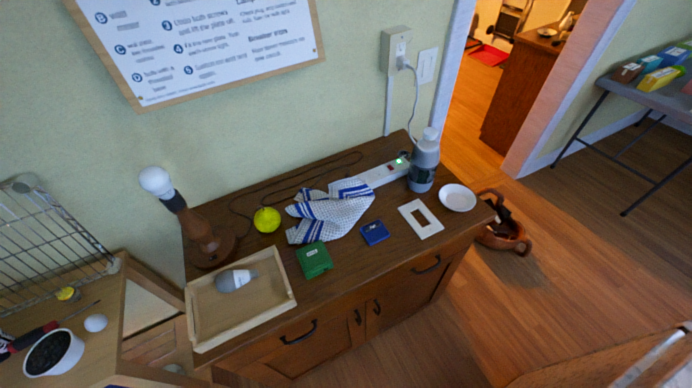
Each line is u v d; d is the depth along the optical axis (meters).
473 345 1.375
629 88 1.475
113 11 0.501
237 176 0.925
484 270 1.622
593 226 1.758
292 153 0.962
